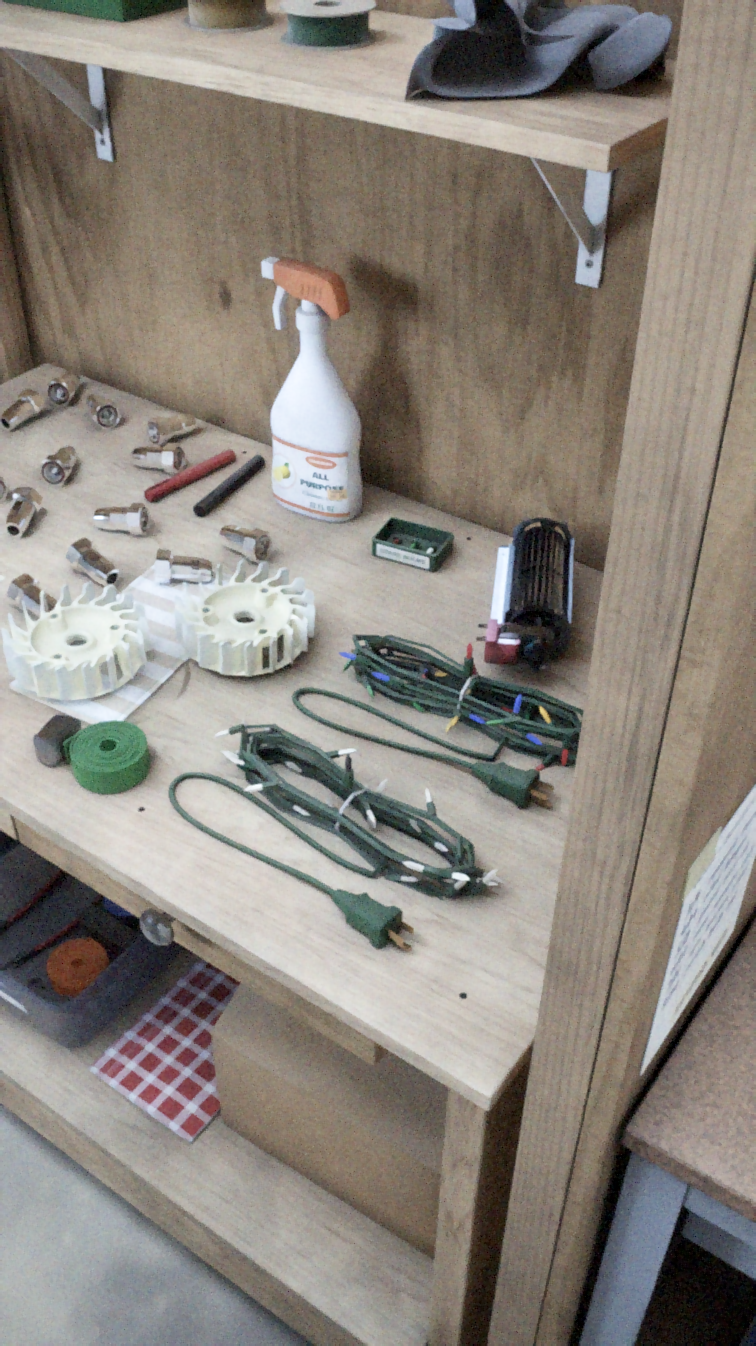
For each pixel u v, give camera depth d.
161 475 1.463
